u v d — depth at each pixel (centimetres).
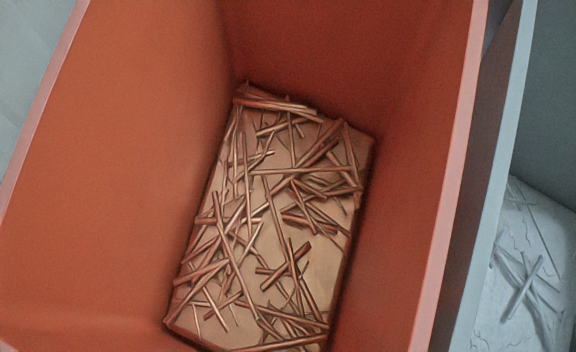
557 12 33.5
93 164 34.1
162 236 52.9
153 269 52.5
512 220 51.7
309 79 60.9
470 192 31.3
